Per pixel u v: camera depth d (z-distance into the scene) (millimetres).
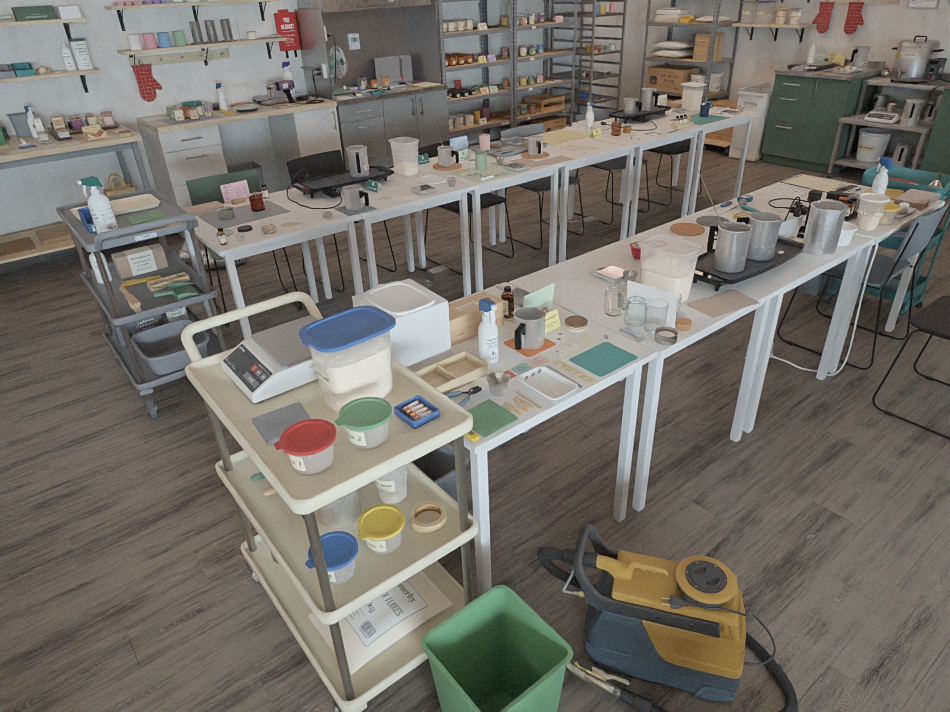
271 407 1652
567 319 2227
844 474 2630
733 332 3677
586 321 2209
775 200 3356
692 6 7419
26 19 4463
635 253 2718
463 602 1955
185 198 5176
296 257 4921
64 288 4565
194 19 5262
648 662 1834
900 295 3504
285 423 1579
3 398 3350
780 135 6518
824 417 2963
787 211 3201
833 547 2305
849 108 6027
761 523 2416
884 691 1846
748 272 2459
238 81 5651
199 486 2706
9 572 2341
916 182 3605
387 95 5905
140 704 1891
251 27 5552
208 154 5158
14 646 2074
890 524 2389
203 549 2403
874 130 6140
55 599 2229
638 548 2333
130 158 5357
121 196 3347
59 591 2258
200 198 3952
